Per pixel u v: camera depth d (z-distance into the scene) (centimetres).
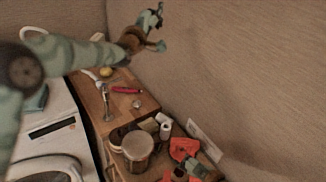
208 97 68.4
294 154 48.7
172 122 88.8
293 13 38.6
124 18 102.5
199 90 71.2
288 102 45.5
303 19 37.6
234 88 57.4
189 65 71.1
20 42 22.5
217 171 52.3
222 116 65.8
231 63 55.3
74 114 74.4
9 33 98.1
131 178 70.8
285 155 50.9
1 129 19.1
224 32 53.7
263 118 52.7
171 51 77.5
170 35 74.5
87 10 113.5
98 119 90.8
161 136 82.5
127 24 102.0
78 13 111.6
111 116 91.3
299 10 37.6
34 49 22.4
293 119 45.9
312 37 37.4
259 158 58.6
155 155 78.3
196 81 70.9
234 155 67.4
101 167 138.8
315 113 41.5
